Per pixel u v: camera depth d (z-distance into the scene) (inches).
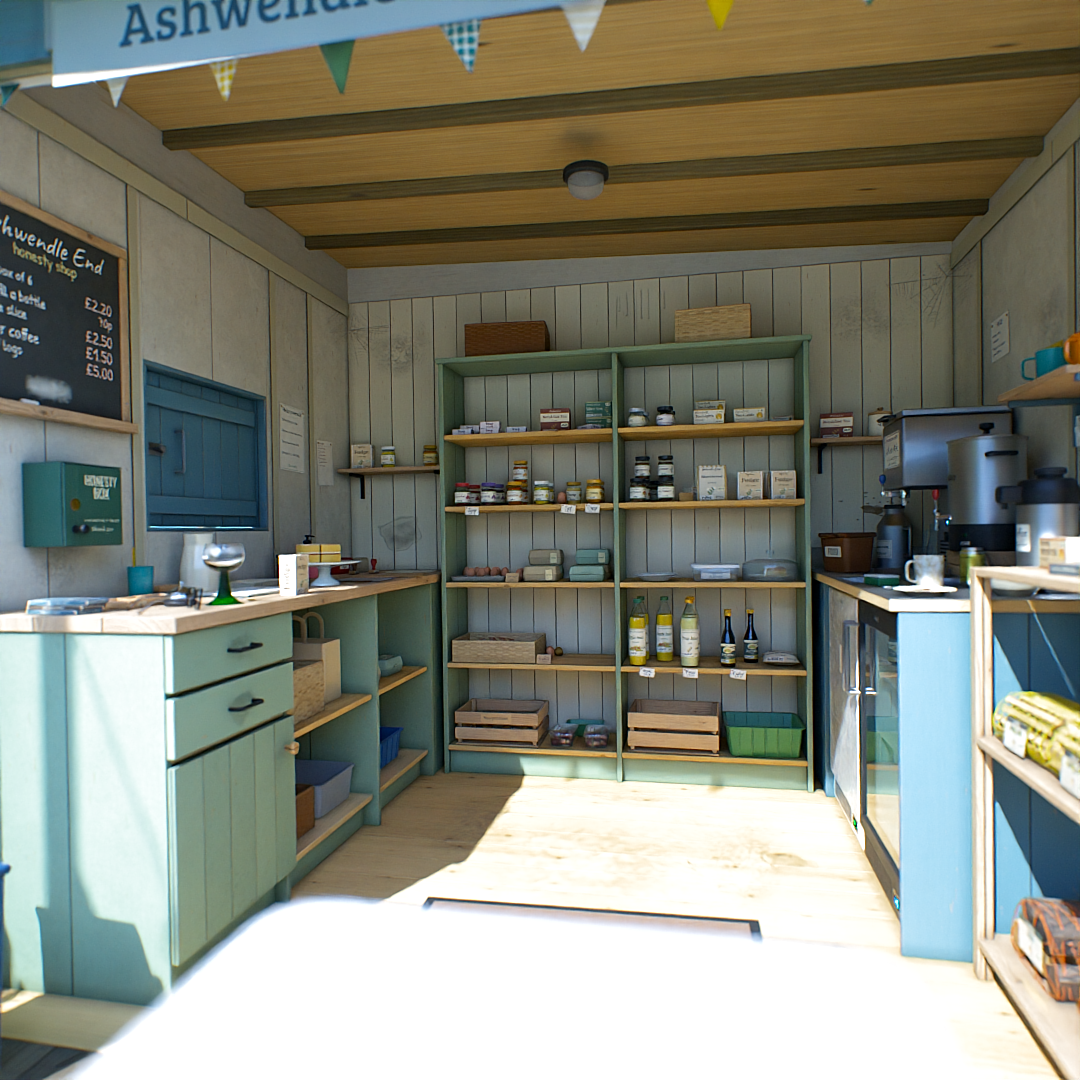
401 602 133.09
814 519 132.11
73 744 69.51
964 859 73.23
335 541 143.72
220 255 110.02
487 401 143.83
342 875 94.12
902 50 77.83
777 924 80.92
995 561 89.05
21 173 77.67
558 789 124.38
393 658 125.21
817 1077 11.96
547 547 141.84
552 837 104.87
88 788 69.25
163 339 98.05
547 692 142.27
